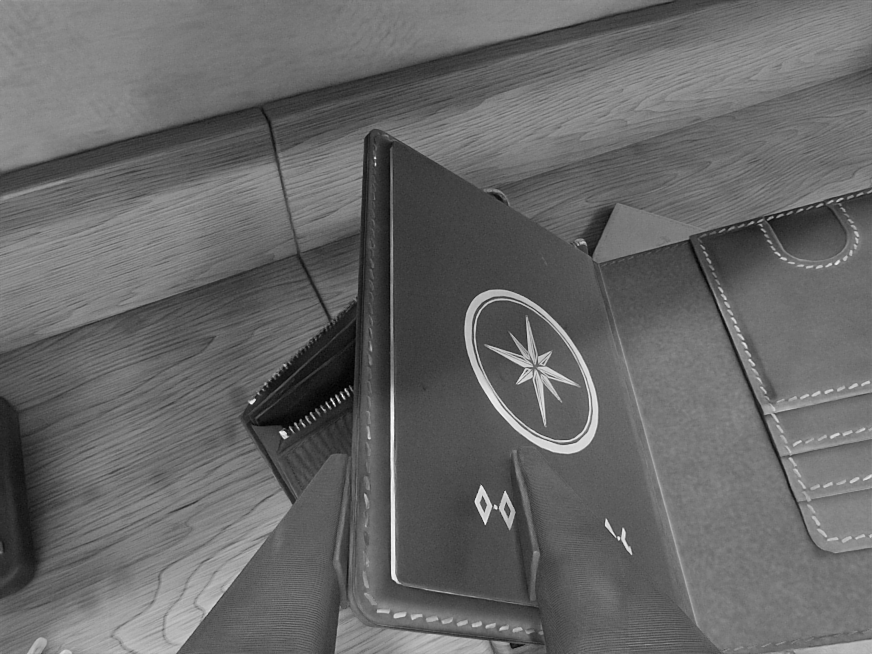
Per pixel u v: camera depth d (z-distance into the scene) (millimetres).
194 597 274
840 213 209
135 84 293
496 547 124
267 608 92
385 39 336
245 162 329
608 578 95
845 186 448
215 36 294
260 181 342
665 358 206
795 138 481
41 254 313
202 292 378
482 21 355
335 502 113
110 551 285
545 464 120
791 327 193
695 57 429
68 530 290
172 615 269
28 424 323
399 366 134
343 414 212
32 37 259
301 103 327
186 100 311
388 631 267
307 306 373
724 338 202
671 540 172
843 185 449
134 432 321
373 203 164
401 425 125
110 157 299
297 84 332
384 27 331
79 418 325
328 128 337
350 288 382
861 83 531
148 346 354
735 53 445
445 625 111
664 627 87
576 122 423
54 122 289
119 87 291
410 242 160
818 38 477
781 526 166
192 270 367
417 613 109
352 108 334
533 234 206
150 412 328
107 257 333
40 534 288
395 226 159
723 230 224
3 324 333
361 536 110
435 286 157
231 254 371
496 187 436
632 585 93
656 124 465
